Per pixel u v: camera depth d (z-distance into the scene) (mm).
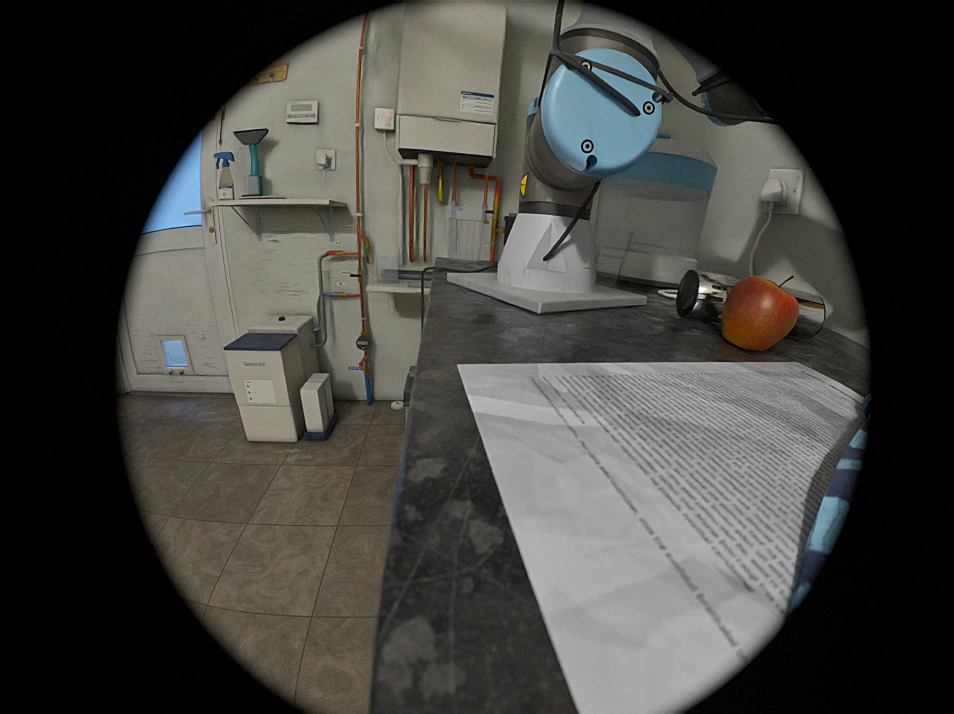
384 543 1078
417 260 1668
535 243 367
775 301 237
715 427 143
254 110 1261
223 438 1468
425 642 58
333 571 959
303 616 818
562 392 163
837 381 223
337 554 1016
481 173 1544
